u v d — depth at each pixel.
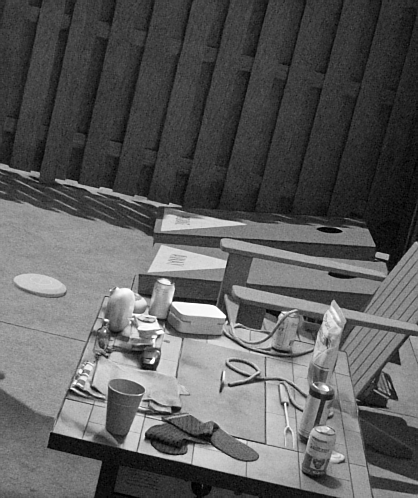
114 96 7.694
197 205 7.854
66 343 5.330
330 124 7.698
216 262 6.453
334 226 7.337
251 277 6.232
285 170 7.780
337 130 7.765
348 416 3.584
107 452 3.043
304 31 7.558
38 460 4.237
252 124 7.713
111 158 7.853
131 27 7.583
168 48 7.627
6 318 5.444
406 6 7.517
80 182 7.839
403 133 7.698
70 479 4.161
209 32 7.635
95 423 3.144
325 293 6.109
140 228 7.338
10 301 5.659
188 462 3.055
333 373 3.899
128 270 6.512
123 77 7.663
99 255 6.644
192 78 7.652
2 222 6.807
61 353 5.209
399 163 7.746
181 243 6.958
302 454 3.257
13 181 7.692
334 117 7.686
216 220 7.284
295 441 3.327
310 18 7.537
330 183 7.851
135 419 3.225
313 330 5.936
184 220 7.235
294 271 6.390
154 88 7.674
